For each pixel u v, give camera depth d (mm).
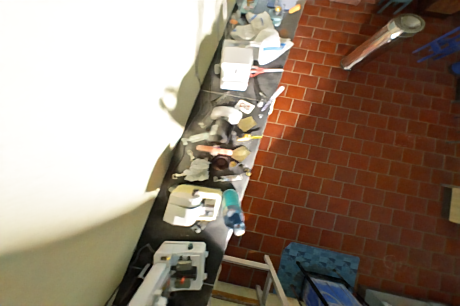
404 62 1464
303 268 1118
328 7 1573
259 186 1286
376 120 1373
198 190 401
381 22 1538
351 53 1343
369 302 1055
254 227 1236
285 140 1348
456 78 1434
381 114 1384
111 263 367
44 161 154
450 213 1170
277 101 1408
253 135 542
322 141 1346
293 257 1195
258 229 1232
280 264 1188
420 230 1223
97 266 312
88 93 173
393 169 1302
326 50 1490
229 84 518
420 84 1427
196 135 538
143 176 372
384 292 1127
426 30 1520
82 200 217
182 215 361
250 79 577
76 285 268
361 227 1230
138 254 475
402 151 1327
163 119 371
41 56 125
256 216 1248
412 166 1305
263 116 553
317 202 1263
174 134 478
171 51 305
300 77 1446
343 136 1353
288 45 595
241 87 533
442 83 1427
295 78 1444
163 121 375
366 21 1541
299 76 1447
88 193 223
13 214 144
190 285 406
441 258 1190
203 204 489
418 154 1322
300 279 1170
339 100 1406
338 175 1297
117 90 210
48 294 216
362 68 1457
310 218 1243
